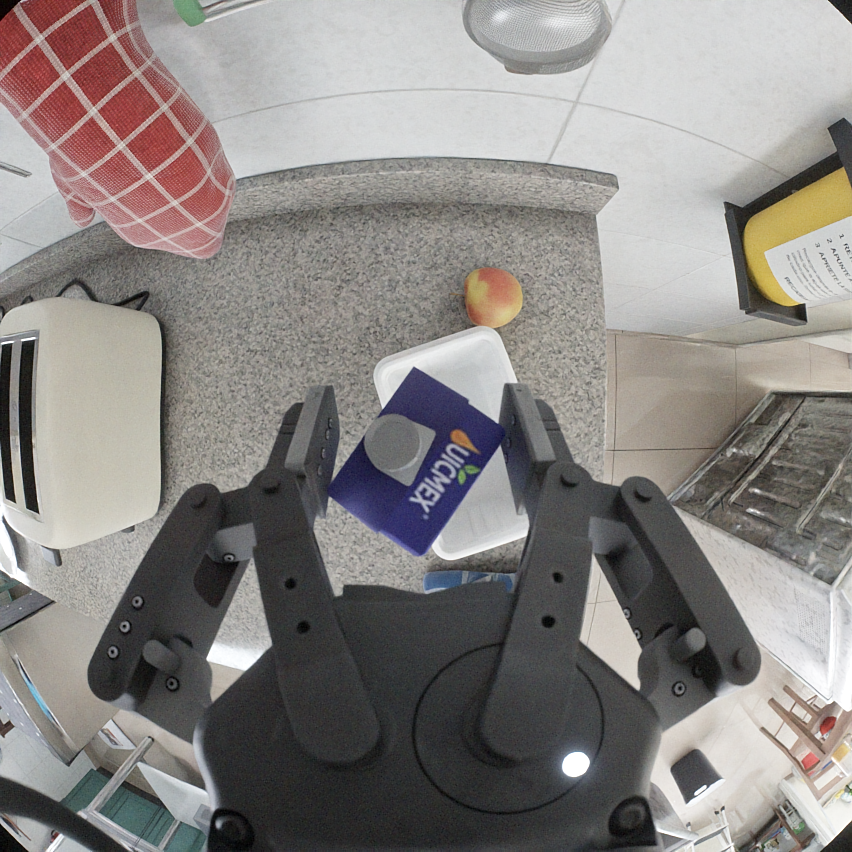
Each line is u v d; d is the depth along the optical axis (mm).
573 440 409
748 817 1483
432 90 227
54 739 623
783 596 636
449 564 422
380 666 57
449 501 112
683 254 496
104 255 410
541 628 57
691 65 139
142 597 61
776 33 68
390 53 182
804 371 1239
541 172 323
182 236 219
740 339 1088
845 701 370
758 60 101
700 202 330
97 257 409
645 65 158
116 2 55
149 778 1286
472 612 66
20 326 229
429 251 401
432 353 334
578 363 403
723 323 905
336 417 129
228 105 213
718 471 1151
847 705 358
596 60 168
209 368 417
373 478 112
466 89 224
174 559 69
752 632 900
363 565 425
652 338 1261
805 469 771
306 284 408
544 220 394
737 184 266
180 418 423
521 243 397
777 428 1022
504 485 413
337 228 402
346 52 178
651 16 110
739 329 939
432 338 407
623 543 89
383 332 408
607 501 90
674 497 1240
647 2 99
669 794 1425
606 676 54
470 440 115
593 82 193
